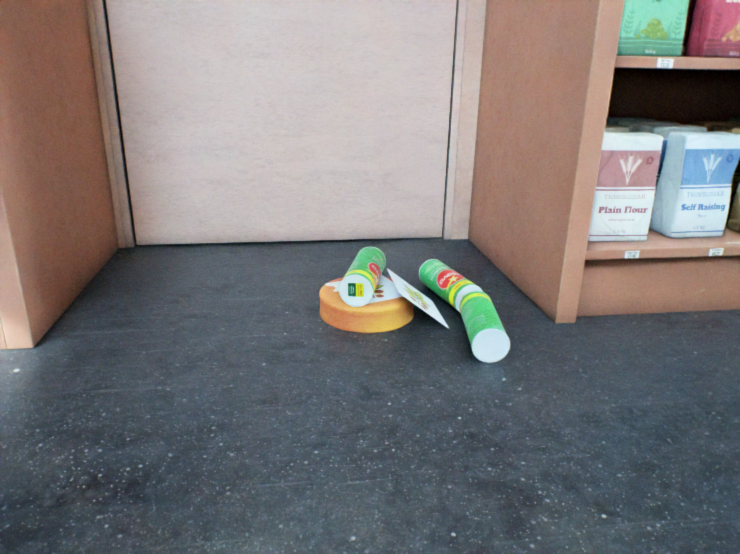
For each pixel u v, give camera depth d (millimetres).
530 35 1253
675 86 1653
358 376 974
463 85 1583
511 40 1358
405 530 656
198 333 1117
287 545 633
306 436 817
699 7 1108
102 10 1405
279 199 1622
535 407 895
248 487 718
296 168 1599
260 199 1615
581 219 1110
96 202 1424
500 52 1428
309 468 753
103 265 1462
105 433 816
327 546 633
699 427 852
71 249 1249
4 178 962
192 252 1580
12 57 1005
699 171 1186
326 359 1028
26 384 935
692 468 765
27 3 1072
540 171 1226
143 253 1566
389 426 842
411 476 742
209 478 732
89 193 1375
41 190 1106
